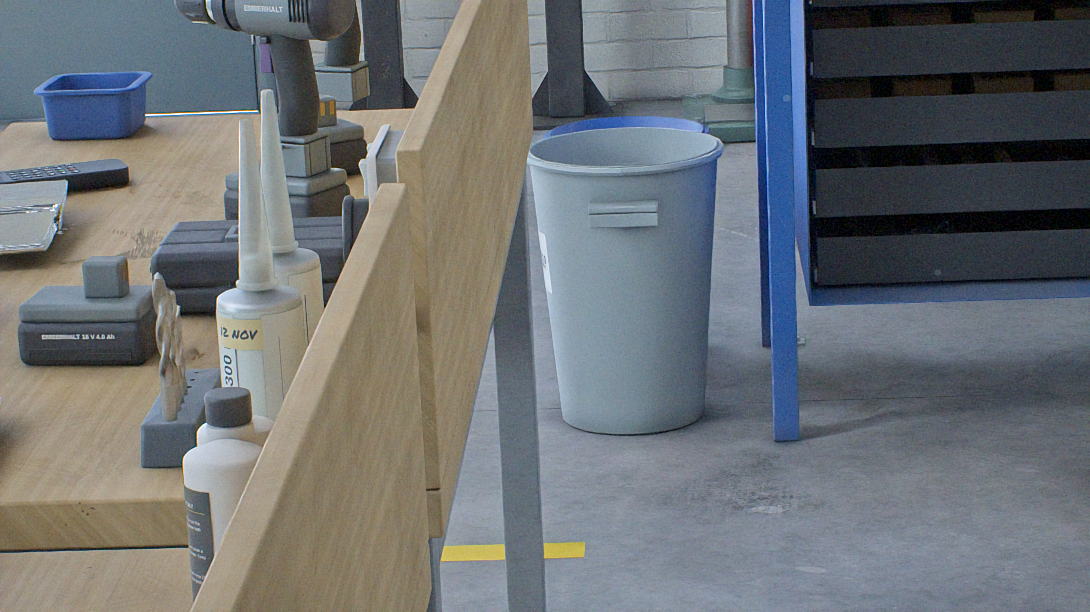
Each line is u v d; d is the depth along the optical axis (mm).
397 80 7748
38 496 1940
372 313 1531
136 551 1821
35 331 2251
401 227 1704
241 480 1460
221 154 3060
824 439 4891
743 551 4361
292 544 1197
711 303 5813
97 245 2666
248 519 1142
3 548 1939
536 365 5422
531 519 3331
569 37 7698
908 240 4931
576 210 4847
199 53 8047
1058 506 4499
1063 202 4902
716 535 4438
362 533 1452
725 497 4614
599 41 7990
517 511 3329
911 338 5490
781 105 4734
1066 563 4247
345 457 1391
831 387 5193
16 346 2325
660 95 8024
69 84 3250
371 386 1515
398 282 1675
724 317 5702
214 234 2436
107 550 1825
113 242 2675
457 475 2172
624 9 7963
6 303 2466
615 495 4649
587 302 4898
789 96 4729
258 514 1147
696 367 4985
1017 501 4531
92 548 1957
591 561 4348
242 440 1489
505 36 2799
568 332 4951
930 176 4899
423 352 1889
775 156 4757
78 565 1800
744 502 4586
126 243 2669
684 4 7953
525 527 3334
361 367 1471
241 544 1113
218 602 1051
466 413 2155
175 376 2007
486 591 4241
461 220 2167
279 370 1602
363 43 8019
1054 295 4860
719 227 6466
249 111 8125
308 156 2671
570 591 4225
